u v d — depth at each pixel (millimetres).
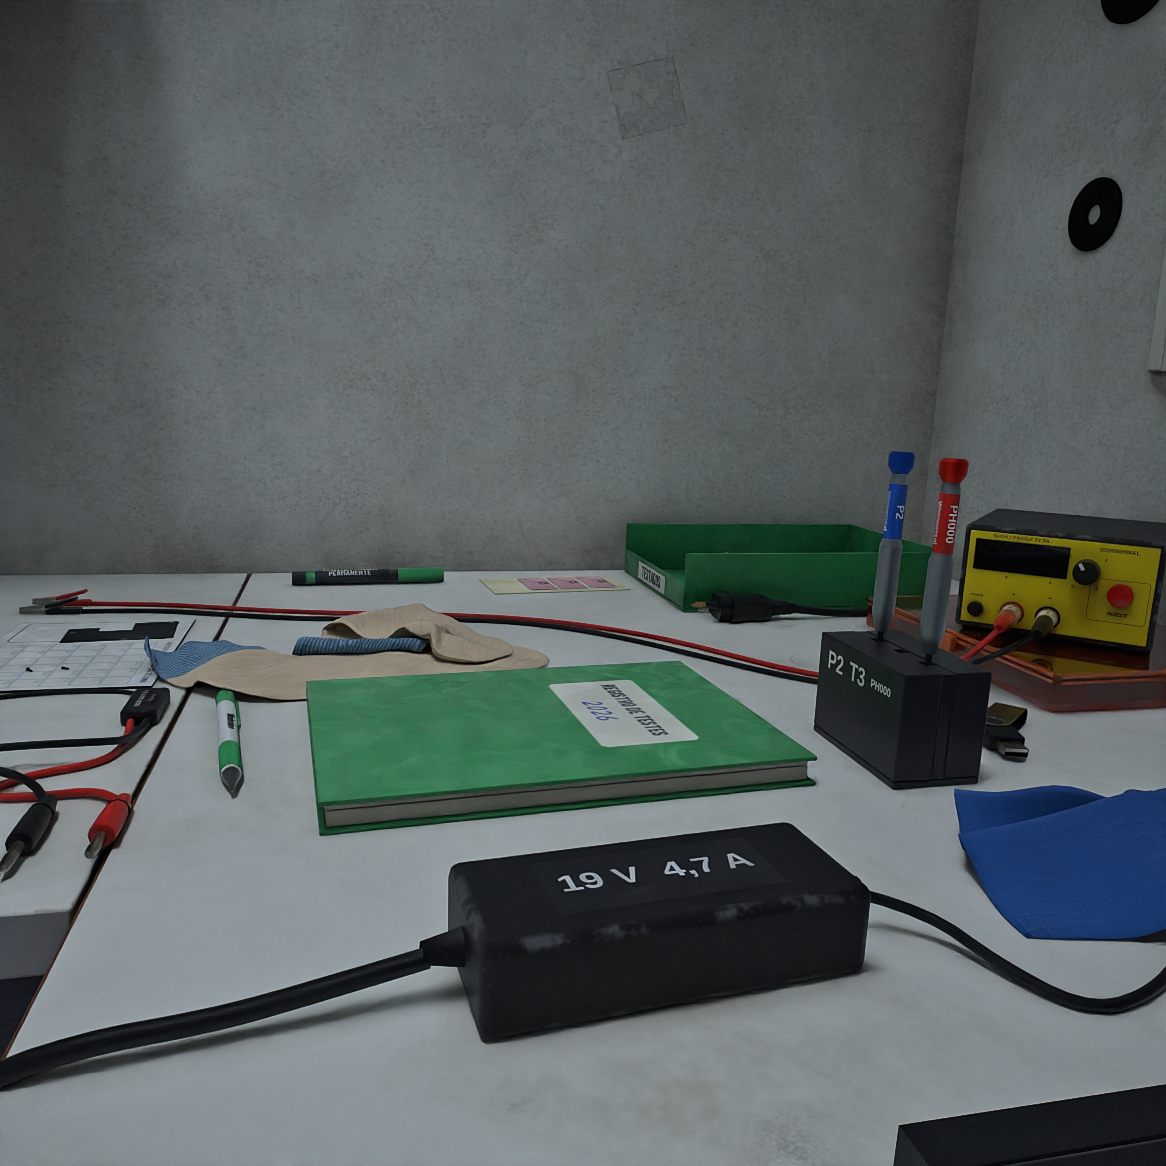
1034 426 877
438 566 932
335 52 818
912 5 928
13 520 834
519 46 852
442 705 495
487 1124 234
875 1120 240
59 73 774
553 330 911
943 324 1007
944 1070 259
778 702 568
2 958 320
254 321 847
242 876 346
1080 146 817
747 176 925
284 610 737
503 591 844
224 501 873
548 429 930
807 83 920
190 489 863
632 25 871
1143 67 752
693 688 540
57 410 824
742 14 892
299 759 455
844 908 292
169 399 844
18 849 347
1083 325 817
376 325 872
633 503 967
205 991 281
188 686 546
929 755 446
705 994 282
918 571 838
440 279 877
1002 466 921
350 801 380
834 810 421
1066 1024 280
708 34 888
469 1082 248
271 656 613
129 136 795
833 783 451
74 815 389
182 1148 223
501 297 893
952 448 997
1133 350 765
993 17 924
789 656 671
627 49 874
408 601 796
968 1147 207
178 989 281
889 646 486
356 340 871
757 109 914
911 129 954
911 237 978
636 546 958
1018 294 895
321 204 840
